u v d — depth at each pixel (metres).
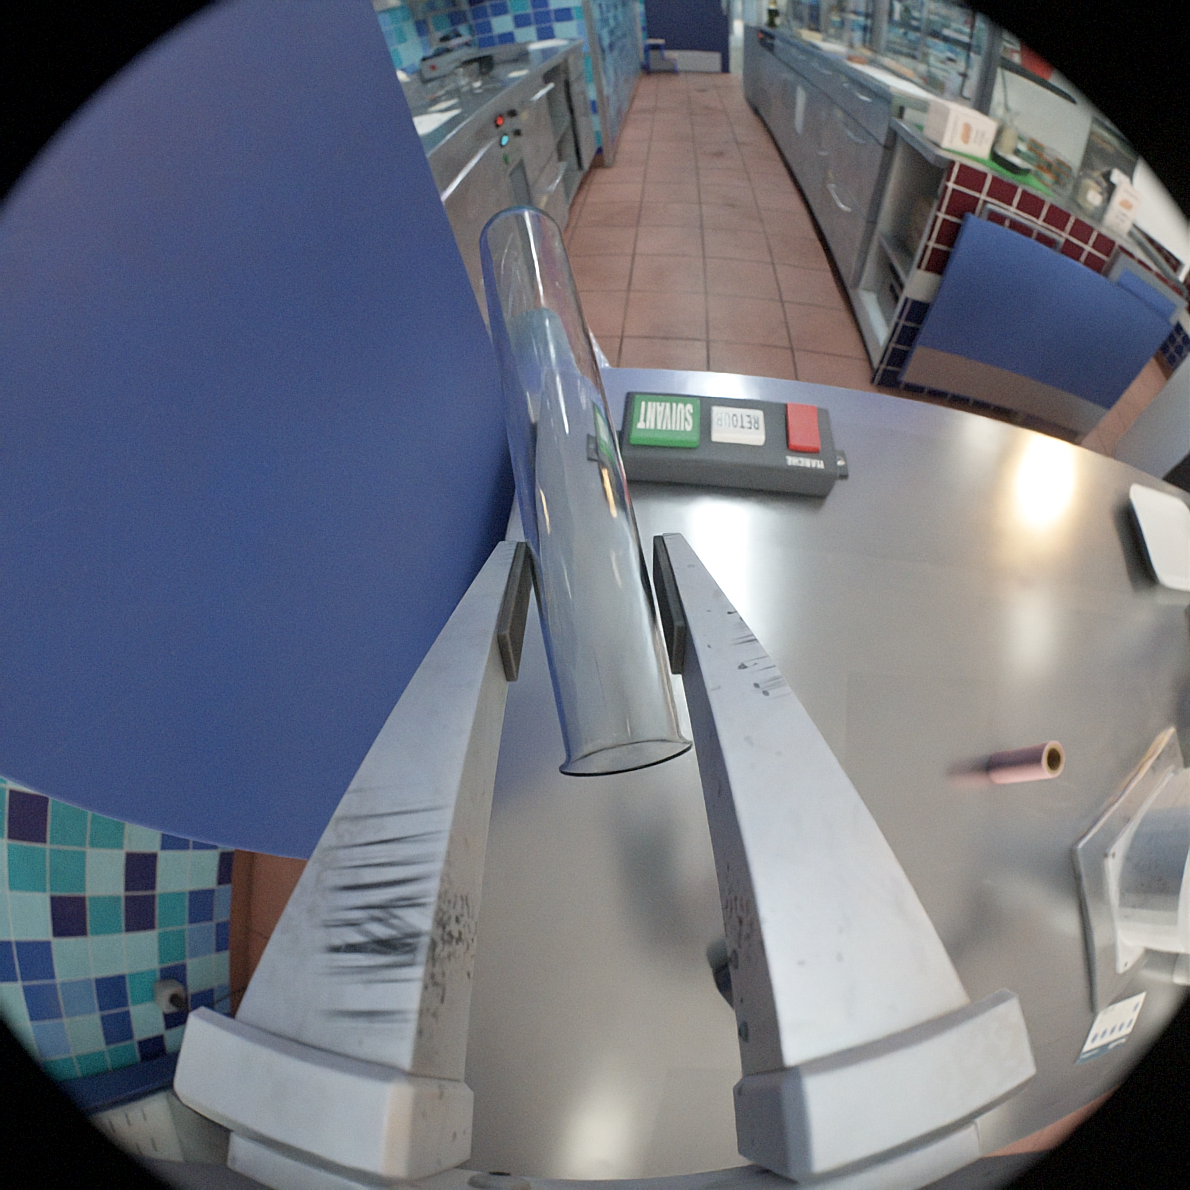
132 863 0.694
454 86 0.996
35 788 0.062
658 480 0.337
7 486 0.054
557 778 0.281
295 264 0.134
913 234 1.041
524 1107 0.205
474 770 0.063
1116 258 0.551
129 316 0.077
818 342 1.504
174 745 0.113
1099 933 0.170
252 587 0.148
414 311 0.224
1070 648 0.257
